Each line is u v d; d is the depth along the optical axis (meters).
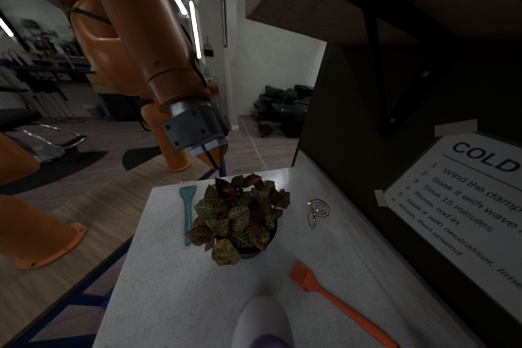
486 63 0.135
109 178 1.393
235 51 1.922
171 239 0.284
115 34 0.214
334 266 0.285
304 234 0.335
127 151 1.771
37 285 0.288
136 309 0.198
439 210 0.183
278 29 2.639
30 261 0.308
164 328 0.188
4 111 1.240
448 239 0.177
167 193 0.373
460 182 0.162
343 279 0.268
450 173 0.169
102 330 0.177
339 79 0.312
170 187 0.391
